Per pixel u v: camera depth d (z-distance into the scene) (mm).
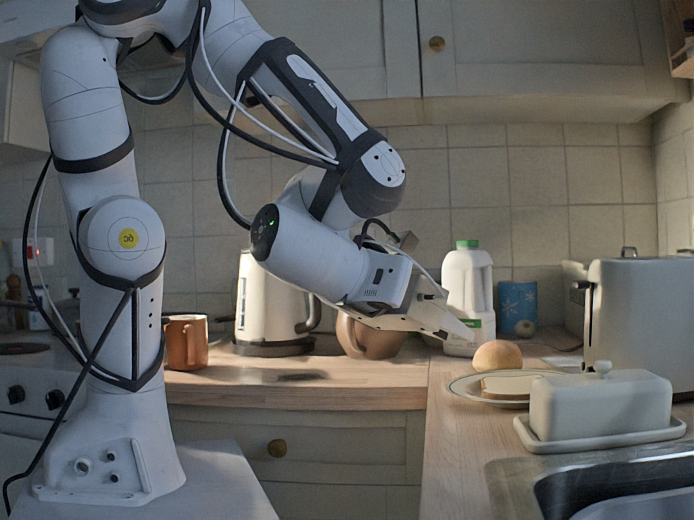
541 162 1477
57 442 691
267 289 1220
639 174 1437
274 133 646
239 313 1247
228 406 962
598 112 1325
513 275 1491
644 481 506
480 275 1130
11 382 1046
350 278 755
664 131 1331
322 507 982
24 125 1461
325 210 747
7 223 1711
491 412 743
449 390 800
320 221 767
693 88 1132
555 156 1471
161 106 1625
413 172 1525
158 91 1626
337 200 731
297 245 713
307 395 942
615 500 472
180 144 1616
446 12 1206
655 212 1432
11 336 1455
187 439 1025
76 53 681
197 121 1608
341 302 761
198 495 721
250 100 782
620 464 512
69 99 680
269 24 1271
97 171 722
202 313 1521
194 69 744
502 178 1492
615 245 1450
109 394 704
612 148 1447
